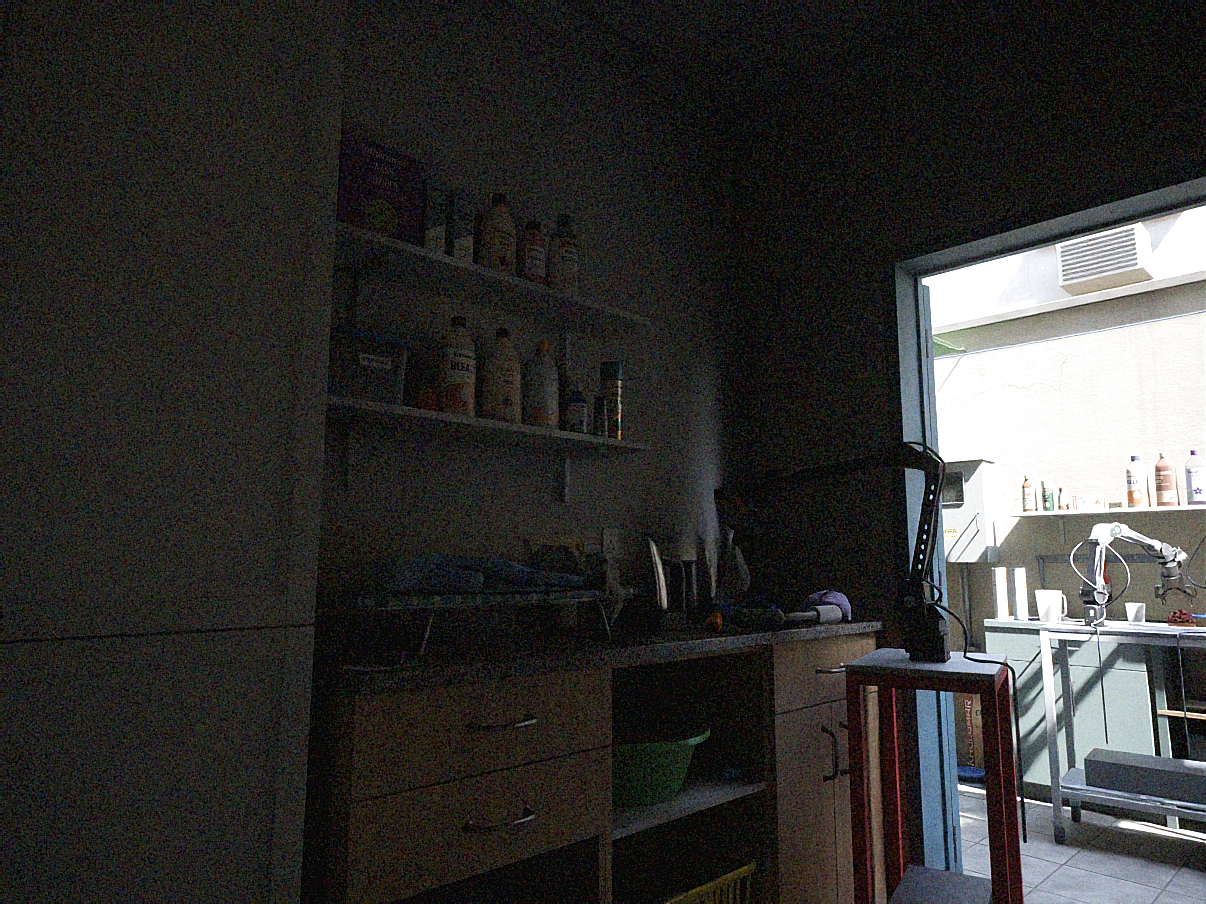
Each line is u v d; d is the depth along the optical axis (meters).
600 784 1.572
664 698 2.244
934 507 2.089
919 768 2.291
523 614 2.051
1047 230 2.251
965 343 4.504
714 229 2.830
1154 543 3.275
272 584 1.168
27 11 1.023
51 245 1.016
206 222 1.153
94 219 1.053
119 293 1.065
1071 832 3.160
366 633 1.745
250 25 1.229
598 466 2.310
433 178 2.004
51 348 1.005
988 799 1.769
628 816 1.702
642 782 1.758
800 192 2.785
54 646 0.970
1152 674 3.371
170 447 1.090
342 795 1.232
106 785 1.000
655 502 2.467
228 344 1.158
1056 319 4.170
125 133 1.090
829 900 2.091
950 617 4.413
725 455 2.743
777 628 2.100
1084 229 2.240
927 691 2.370
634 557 2.378
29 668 0.951
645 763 1.749
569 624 2.156
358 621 1.734
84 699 0.993
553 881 1.665
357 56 1.886
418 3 2.026
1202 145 1.941
